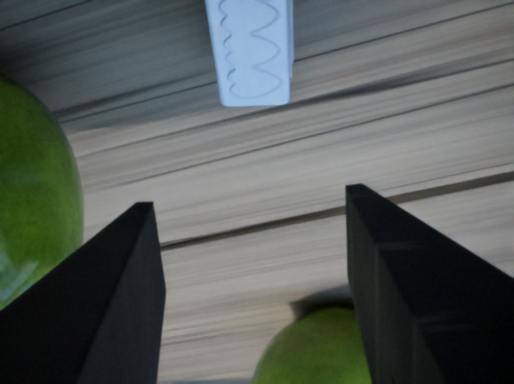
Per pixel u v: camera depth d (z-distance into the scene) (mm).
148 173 278
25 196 200
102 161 271
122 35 217
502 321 77
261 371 367
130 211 99
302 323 370
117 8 208
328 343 358
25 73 230
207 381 488
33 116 210
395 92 240
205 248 330
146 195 291
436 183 287
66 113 247
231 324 405
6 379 75
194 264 343
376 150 268
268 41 194
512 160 274
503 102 246
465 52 225
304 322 370
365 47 222
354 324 365
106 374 82
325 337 360
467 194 294
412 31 217
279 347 366
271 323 405
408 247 88
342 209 307
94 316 82
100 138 259
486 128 258
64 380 74
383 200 97
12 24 212
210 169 277
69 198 211
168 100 242
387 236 90
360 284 99
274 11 185
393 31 217
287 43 195
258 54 198
